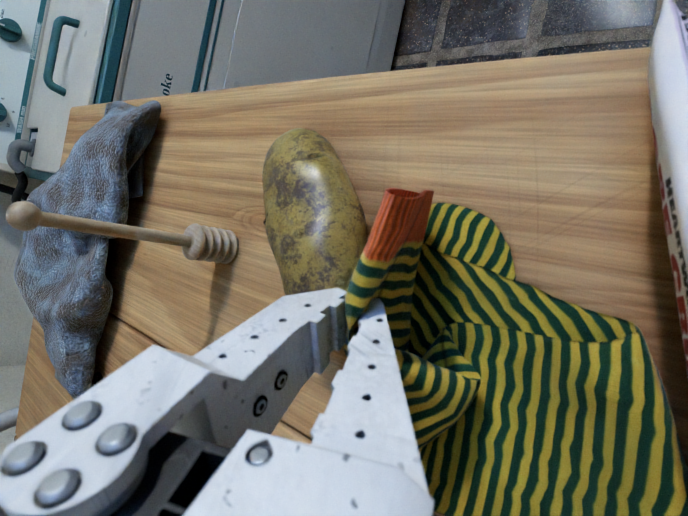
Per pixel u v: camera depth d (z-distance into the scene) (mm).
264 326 113
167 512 66
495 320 151
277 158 189
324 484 64
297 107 231
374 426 82
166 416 74
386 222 109
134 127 316
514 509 141
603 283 136
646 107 132
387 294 139
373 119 198
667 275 125
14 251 1006
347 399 89
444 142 175
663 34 95
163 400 76
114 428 69
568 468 131
